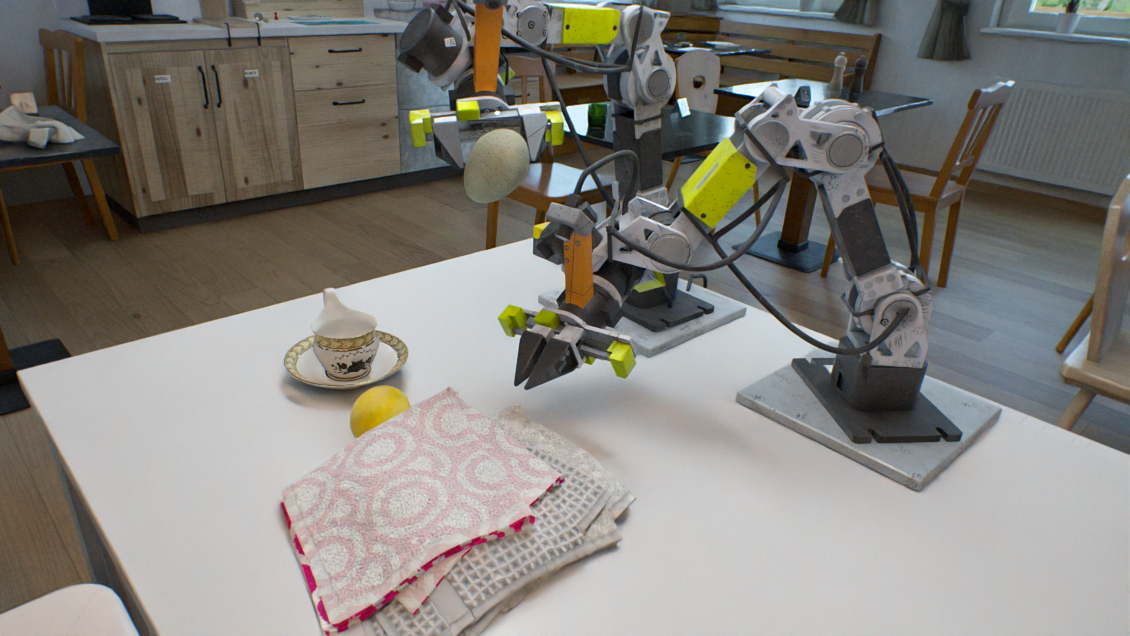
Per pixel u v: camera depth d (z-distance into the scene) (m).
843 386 0.896
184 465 0.762
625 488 0.725
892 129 5.201
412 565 0.599
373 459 0.696
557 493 0.690
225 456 0.779
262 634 0.580
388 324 1.069
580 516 0.673
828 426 0.850
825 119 0.739
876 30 5.099
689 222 0.793
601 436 0.839
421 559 0.600
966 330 2.965
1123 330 1.922
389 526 0.633
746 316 1.144
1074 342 2.907
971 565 0.680
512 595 0.609
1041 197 4.642
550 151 3.216
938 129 4.982
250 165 3.715
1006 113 4.577
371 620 0.593
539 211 3.340
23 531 1.754
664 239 0.790
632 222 0.788
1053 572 0.676
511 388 0.925
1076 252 3.875
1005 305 3.208
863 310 0.826
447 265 1.280
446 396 0.761
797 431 0.861
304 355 0.941
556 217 0.735
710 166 0.791
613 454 0.810
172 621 0.587
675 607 0.621
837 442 0.825
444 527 0.618
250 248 3.444
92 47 3.218
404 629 0.581
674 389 0.939
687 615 0.614
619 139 1.019
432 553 0.601
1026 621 0.623
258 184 3.777
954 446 0.824
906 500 0.760
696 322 1.082
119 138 3.300
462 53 0.813
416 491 0.654
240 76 3.532
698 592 0.637
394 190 4.371
